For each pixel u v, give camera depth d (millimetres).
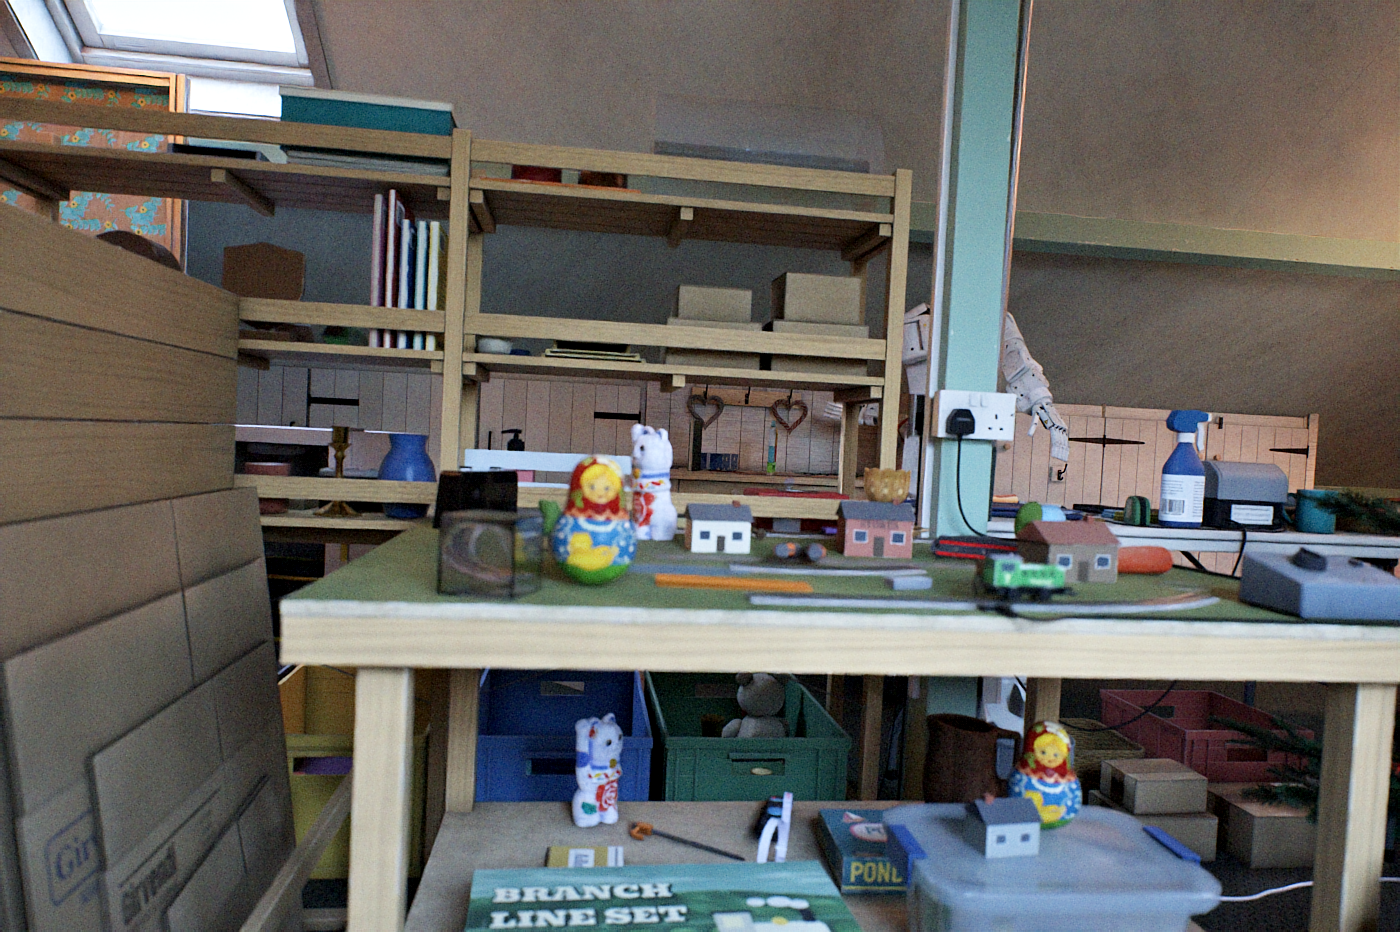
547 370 1910
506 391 4099
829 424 4307
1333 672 975
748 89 2918
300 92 1723
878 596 987
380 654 848
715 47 2789
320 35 2718
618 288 3692
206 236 3388
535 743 1857
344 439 1807
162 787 1145
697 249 3518
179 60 2951
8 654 915
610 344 1845
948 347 1768
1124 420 4489
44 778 924
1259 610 1058
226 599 1421
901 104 2983
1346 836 1021
